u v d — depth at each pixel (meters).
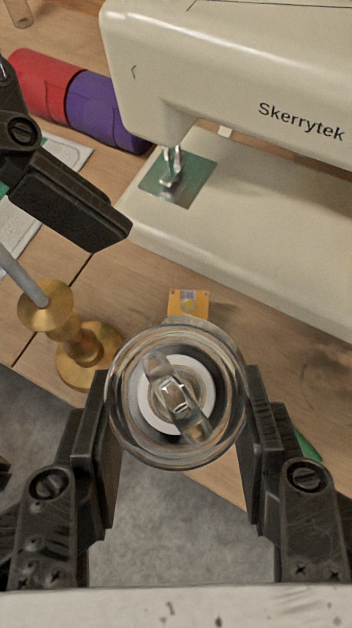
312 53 0.290
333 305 0.455
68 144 0.648
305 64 0.290
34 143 0.138
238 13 0.310
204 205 0.518
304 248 0.485
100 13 0.340
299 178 0.523
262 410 0.118
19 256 0.581
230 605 0.069
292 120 0.322
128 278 0.555
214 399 0.130
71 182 0.139
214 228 0.504
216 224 0.506
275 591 0.071
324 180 0.519
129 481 1.206
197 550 1.127
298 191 0.516
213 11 0.313
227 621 0.067
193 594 0.071
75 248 0.579
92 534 0.109
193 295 0.500
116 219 0.148
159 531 1.151
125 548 1.141
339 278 0.467
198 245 0.497
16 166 0.138
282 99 0.311
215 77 0.325
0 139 0.130
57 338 0.404
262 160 0.539
